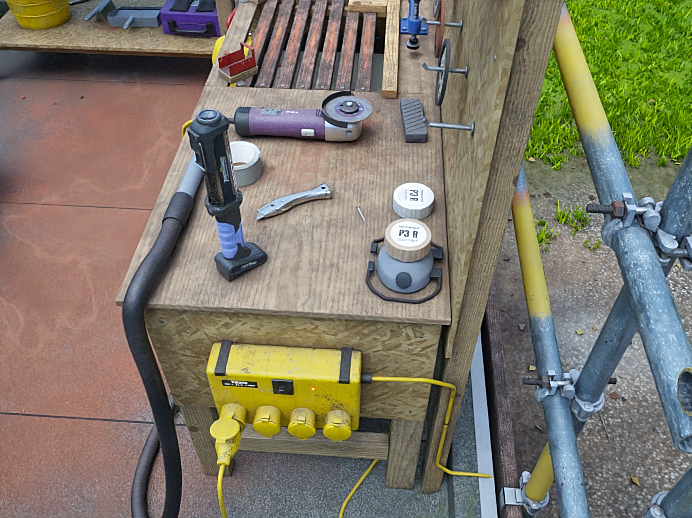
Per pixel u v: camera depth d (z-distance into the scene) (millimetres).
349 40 1835
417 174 1414
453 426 1447
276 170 1426
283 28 1885
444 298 1166
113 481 1756
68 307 2184
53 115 2981
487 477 1597
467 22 1142
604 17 8975
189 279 1201
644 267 802
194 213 1328
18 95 3098
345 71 1717
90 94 3103
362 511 1696
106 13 3173
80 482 1755
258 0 1985
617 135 7028
